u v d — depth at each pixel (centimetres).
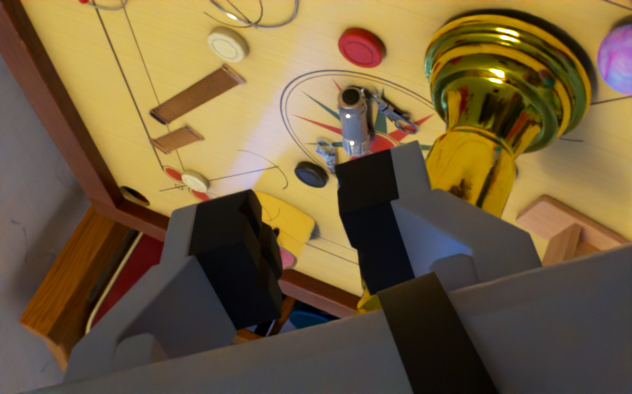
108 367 10.0
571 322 7.1
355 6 45.3
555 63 39.0
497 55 38.9
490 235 9.6
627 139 44.0
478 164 37.7
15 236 98.1
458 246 9.9
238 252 11.7
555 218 54.0
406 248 11.6
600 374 6.5
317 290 88.7
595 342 6.8
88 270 101.0
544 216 54.4
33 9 63.6
